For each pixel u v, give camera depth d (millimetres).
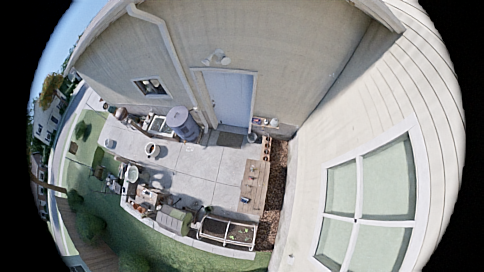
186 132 2673
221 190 2924
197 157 3234
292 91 1790
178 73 1662
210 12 857
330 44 932
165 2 637
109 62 1292
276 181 3031
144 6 588
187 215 1963
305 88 1665
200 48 1321
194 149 3319
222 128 3577
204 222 2370
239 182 3015
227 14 881
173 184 2914
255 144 3413
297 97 1882
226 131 3546
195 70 1655
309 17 744
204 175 3055
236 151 3327
